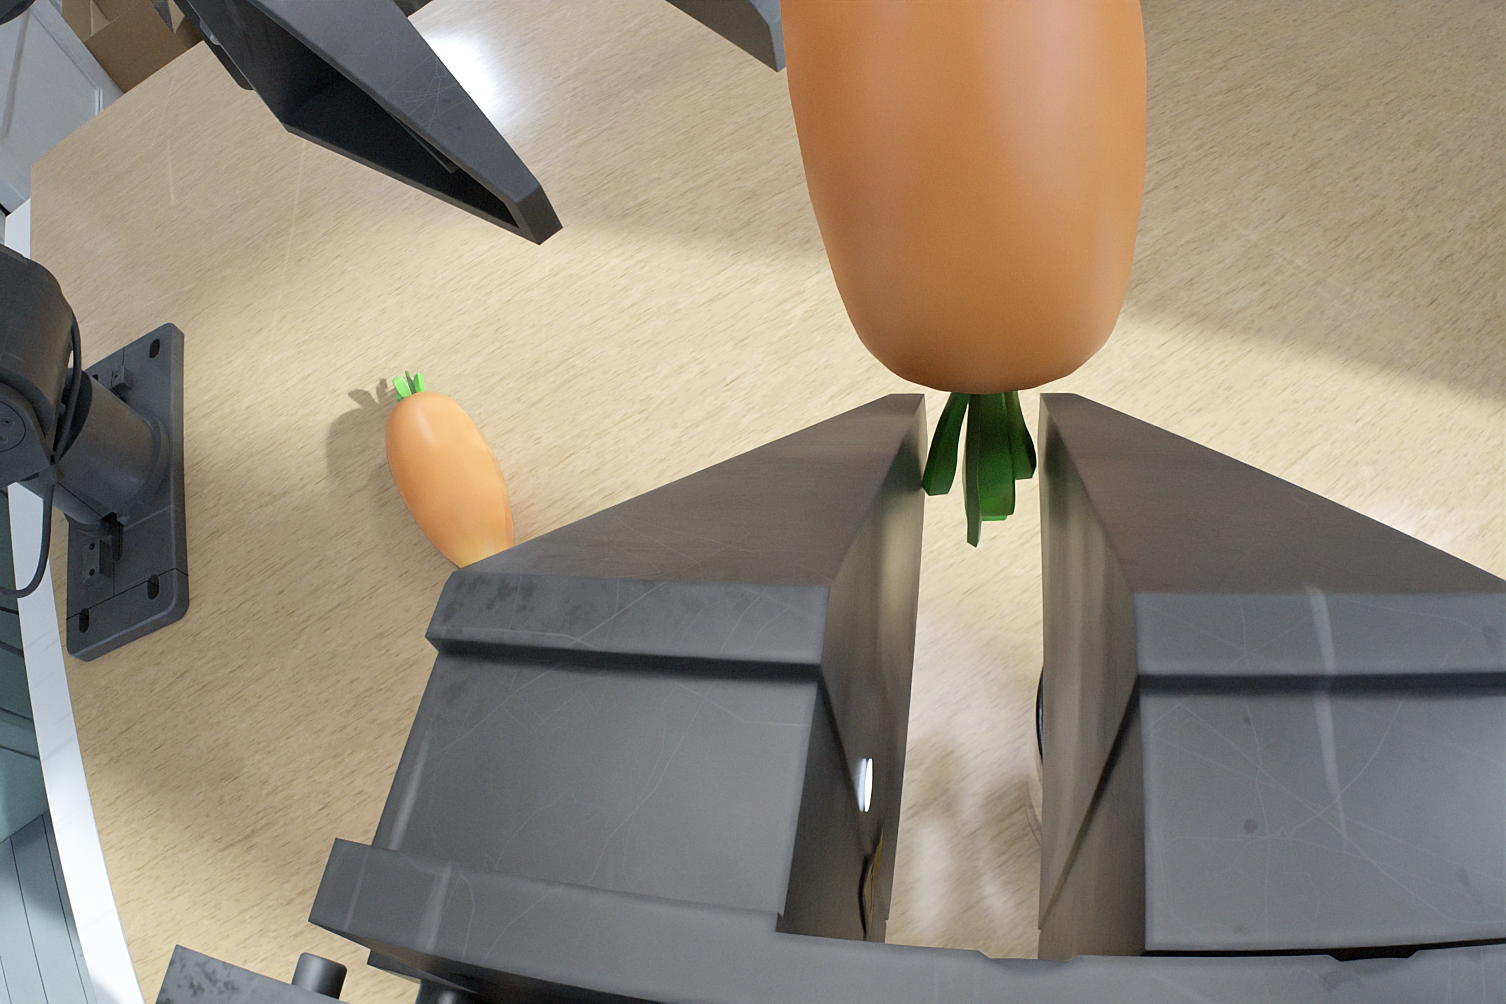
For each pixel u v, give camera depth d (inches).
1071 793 2.91
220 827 13.58
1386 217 14.48
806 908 1.98
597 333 16.49
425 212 18.99
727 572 2.24
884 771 3.43
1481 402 12.60
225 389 17.91
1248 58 16.81
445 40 22.08
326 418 16.92
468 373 16.67
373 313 17.92
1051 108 3.31
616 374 15.99
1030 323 3.90
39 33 58.75
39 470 14.05
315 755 13.85
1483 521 11.79
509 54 21.13
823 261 16.25
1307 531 2.25
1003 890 11.18
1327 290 14.07
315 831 13.27
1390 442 12.68
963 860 11.46
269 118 22.30
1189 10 17.74
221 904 12.97
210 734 14.38
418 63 5.20
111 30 67.89
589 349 16.36
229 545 16.06
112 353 18.76
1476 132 14.97
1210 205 15.29
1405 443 12.62
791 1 3.65
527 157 19.12
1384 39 16.49
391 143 6.34
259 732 14.22
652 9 20.84
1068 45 3.21
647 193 17.87
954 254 3.73
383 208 19.37
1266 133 15.82
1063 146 3.41
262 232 20.01
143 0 67.69
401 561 15.15
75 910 13.44
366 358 17.40
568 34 21.02
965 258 3.72
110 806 14.11
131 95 25.25
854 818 2.74
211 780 13.99
